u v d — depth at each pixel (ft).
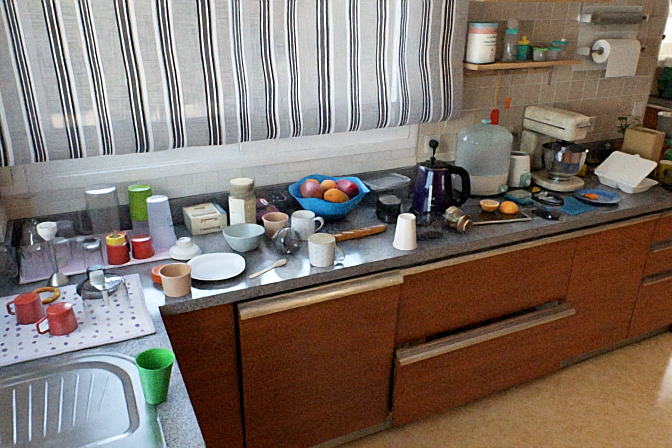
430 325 7.225
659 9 9.725
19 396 4.217
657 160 9.341
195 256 6.354
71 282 5.802
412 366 7.142
